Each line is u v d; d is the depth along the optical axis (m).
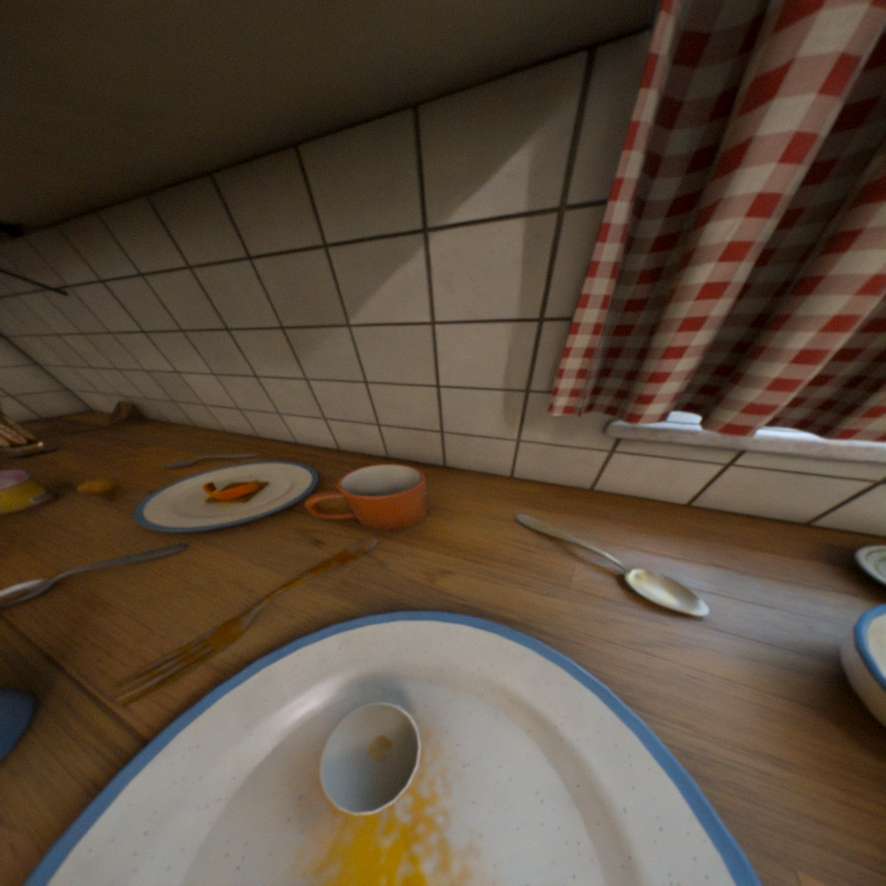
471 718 0.163
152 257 0.365
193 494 0.399
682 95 0.141
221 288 0.363
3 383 0.728
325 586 0.255
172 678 0.186
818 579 0.252
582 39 0.153
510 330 0.277
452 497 0.386
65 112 0.195
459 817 0.130
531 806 0.133
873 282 0.132
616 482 0.368
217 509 0.364
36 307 0.553
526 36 0.151
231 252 0.321
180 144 0.230
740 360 0.197
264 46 0.153
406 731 0.155
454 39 0.151
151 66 0.163
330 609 0.233
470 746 0.152
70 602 0.244
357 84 0.178
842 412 0.188
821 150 0.136
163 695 0.180
